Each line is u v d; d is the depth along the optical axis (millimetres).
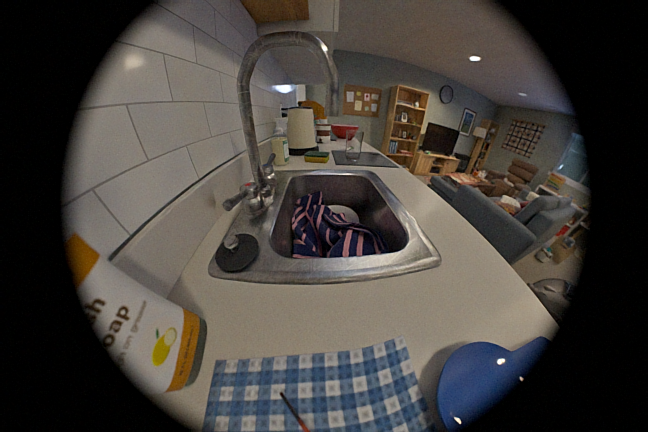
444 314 112
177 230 143
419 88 2136
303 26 307
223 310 116
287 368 80
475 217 1017
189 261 158
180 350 53
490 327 83
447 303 122
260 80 421
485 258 165
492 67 963
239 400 51
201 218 195
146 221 112
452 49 1027
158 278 102
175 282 126
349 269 172
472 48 834
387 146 2632
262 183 268
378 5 695
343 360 88
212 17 127
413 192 358
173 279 123
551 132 1029
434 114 2443
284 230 303
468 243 198
